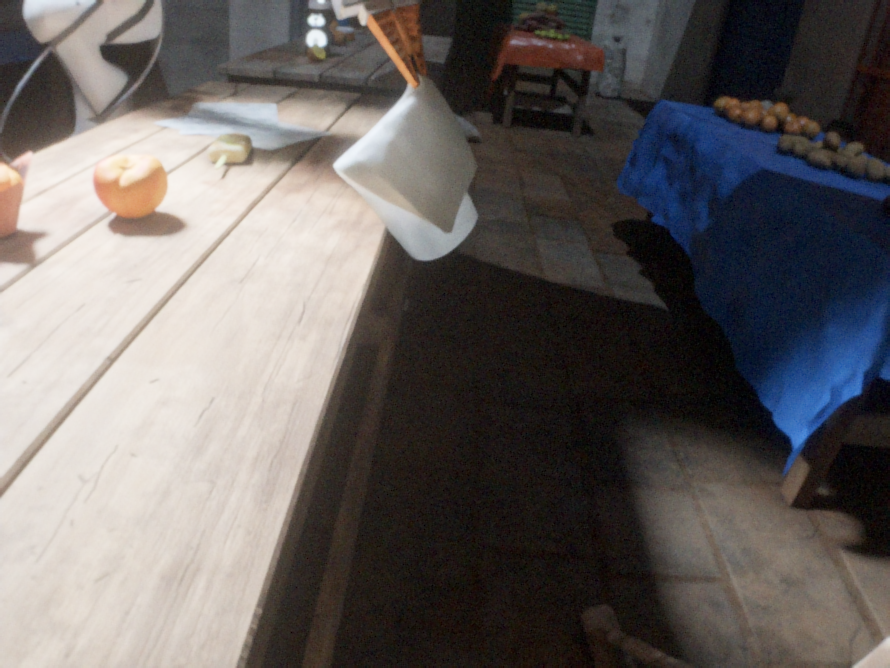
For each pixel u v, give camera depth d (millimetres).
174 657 252
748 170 1757
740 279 1727
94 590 274
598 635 1049
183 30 2878
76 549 292
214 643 261
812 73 4080
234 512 329
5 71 3008
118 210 636
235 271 578
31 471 332
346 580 846
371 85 1492
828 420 1313
